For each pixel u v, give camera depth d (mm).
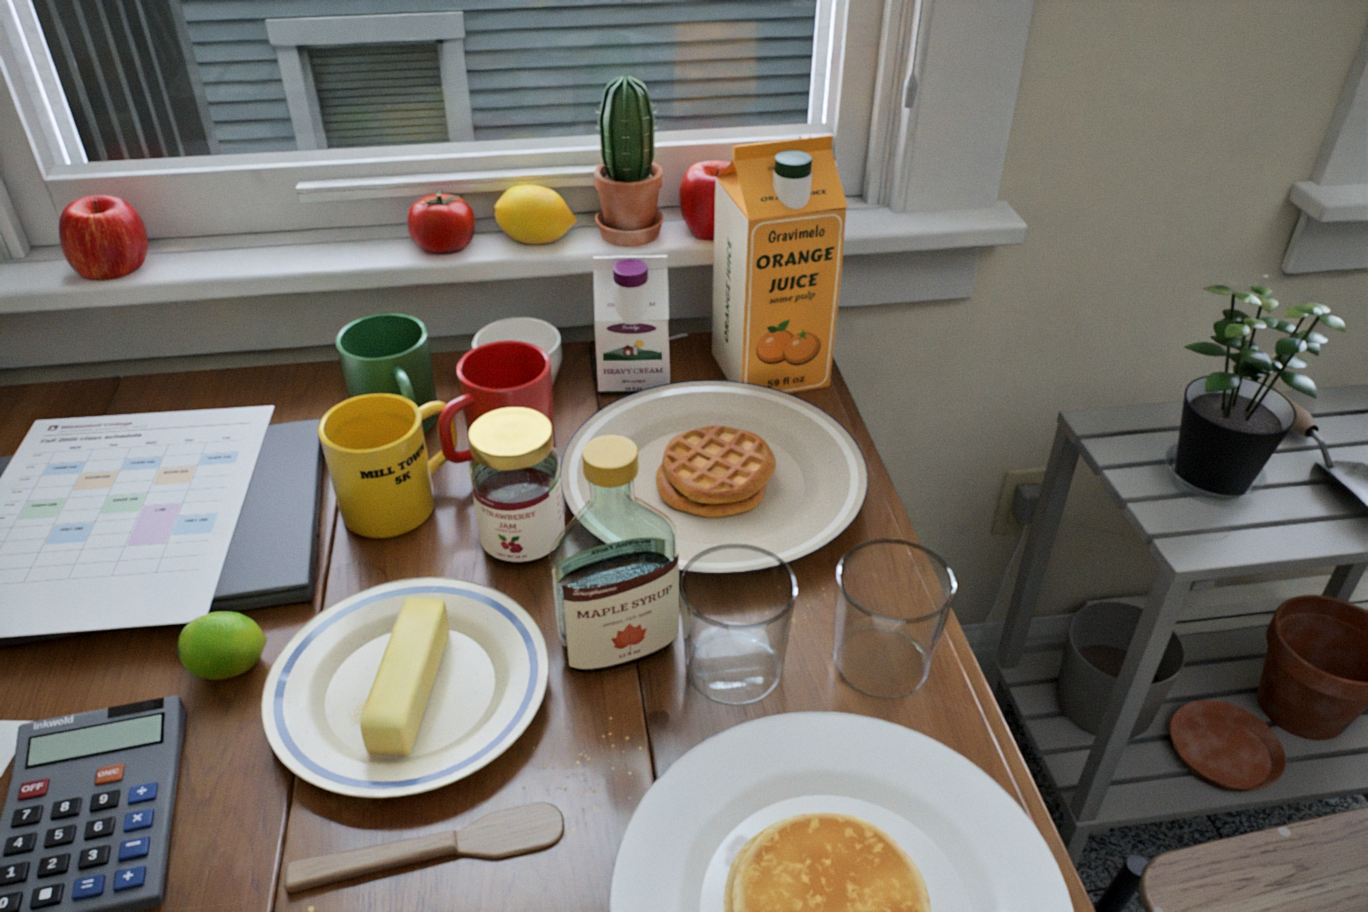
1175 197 1220
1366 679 1383
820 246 989
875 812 698
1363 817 1027
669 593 770
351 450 852
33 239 1087
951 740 750
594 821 699
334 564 888
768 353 1045
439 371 1114
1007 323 1293
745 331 1022
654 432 1015
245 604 837
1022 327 1300
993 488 1456
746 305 1005
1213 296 1313
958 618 1610
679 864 657
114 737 729
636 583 744
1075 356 1338
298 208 1108
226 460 958
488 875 669
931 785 700
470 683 782
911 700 778
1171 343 1348
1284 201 1244
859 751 720
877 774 709
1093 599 1628
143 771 713
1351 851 999
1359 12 1116
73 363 1130
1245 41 1118
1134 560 1588
